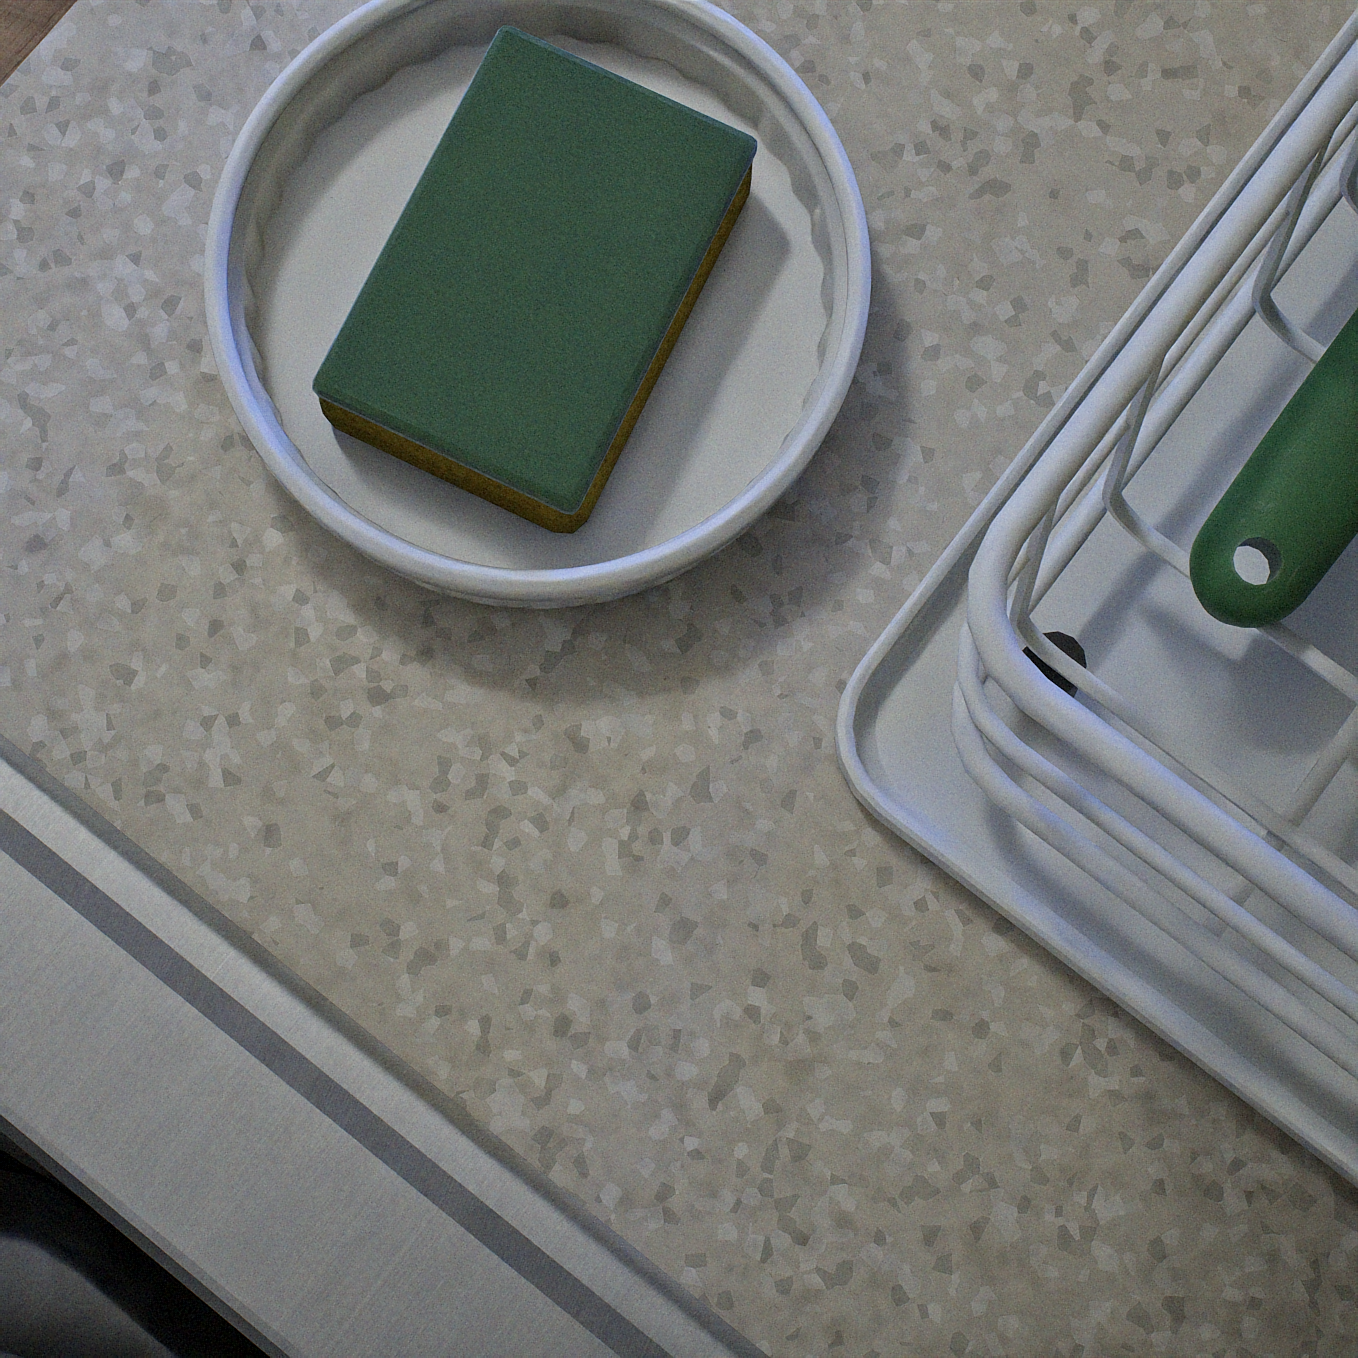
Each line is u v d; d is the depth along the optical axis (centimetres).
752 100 63.4
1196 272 50.5
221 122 65.0
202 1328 73.6
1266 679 61.5
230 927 60.1
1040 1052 59.7
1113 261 64.2
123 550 62.4
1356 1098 59.2
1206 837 48.1
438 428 59.7
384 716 61.5
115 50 65.4
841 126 65.0
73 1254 74.7
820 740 61.4
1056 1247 58.7
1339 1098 59.2
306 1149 58.9
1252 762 61.0
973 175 64.7
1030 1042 59.8
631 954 60.2
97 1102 59.2
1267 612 58.2
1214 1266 58.6
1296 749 61.1
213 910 60.3
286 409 62.5
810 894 60.5
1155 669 61.5
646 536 61.8
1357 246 64.0
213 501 62.7
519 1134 59.3
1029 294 64.0
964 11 65.8
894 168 64.8
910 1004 60.0
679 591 62.2
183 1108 59.1
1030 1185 59.0
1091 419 49.8
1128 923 60.1
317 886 60.6
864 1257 58.6
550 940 60.3
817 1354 58.1
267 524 62.6
